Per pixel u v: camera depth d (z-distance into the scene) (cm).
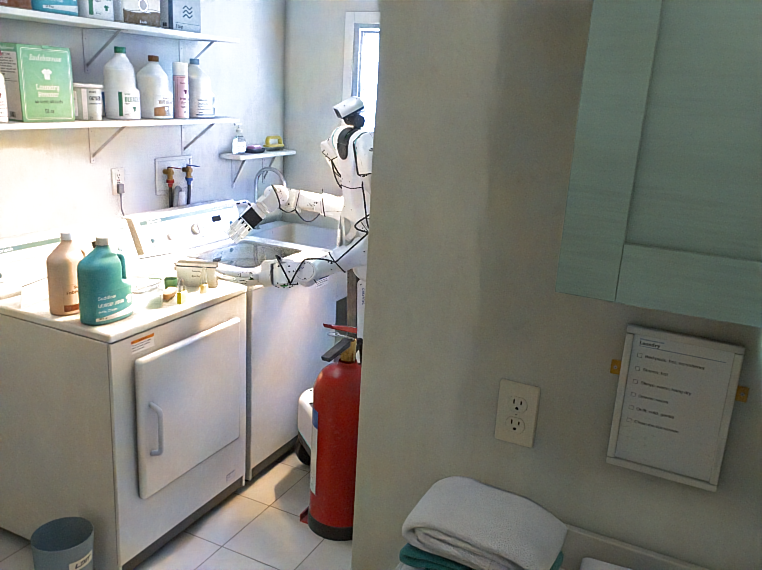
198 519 281.0
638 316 111.0
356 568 148.3
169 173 333.1
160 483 244.5
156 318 233.9
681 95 75.2
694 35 73.5
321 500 155.4
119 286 226.5
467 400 127.8
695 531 114.6
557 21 106.7
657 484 115.6
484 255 120.1
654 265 79.5
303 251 329.8
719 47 72.7
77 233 275.1
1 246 247.6
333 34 389.5
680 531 115.7
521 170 114.1
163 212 316.3
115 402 223.8
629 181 78.6
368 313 133.1
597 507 121.2
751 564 111.8
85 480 237.4
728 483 110.6
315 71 399.5
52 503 248.3
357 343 154.0
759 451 107.5
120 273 225.9
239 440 290.0
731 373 105.4
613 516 120.2
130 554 242.8
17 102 240.2
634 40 75.3
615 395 115.4
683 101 75.3
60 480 243.5
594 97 78.3
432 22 115.3
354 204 267.4
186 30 301.4
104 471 232.0
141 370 226.7
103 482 233.5
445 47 115.2
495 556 106.4
